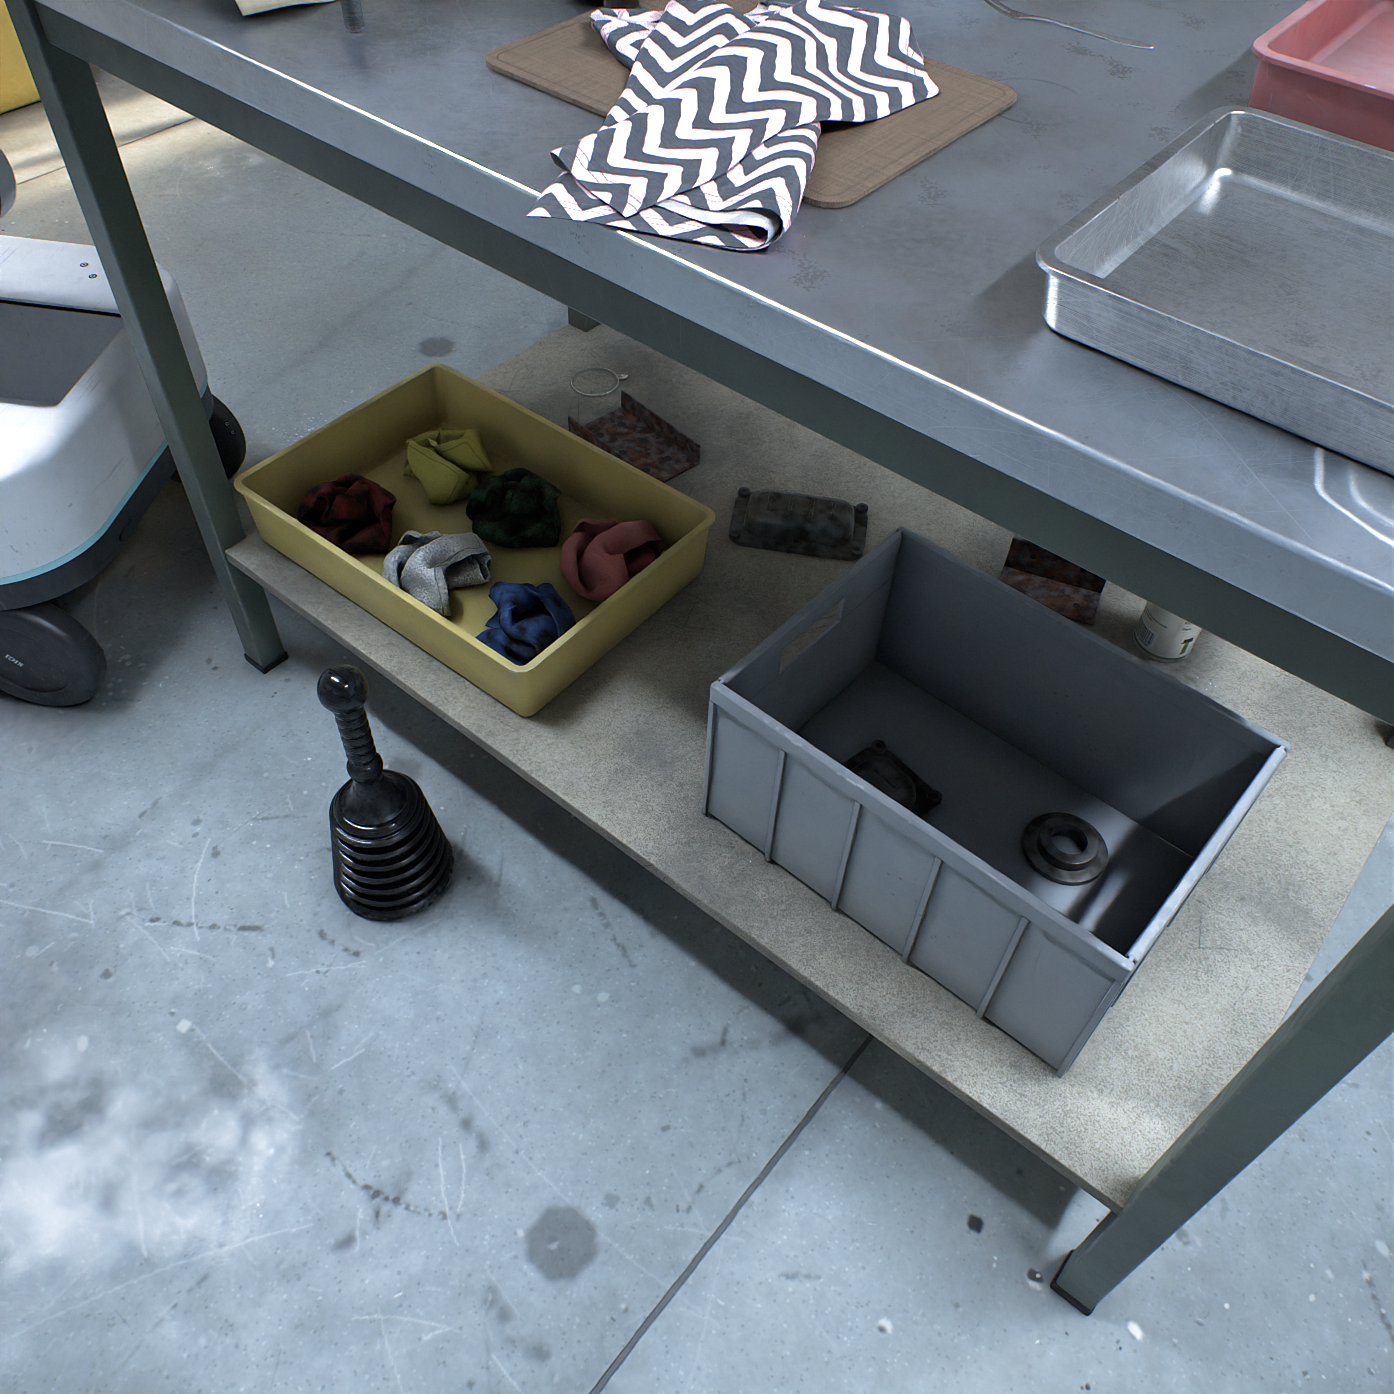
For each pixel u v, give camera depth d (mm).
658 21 841
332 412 1987
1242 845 1216
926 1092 1262
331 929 1361
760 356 687
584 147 707
